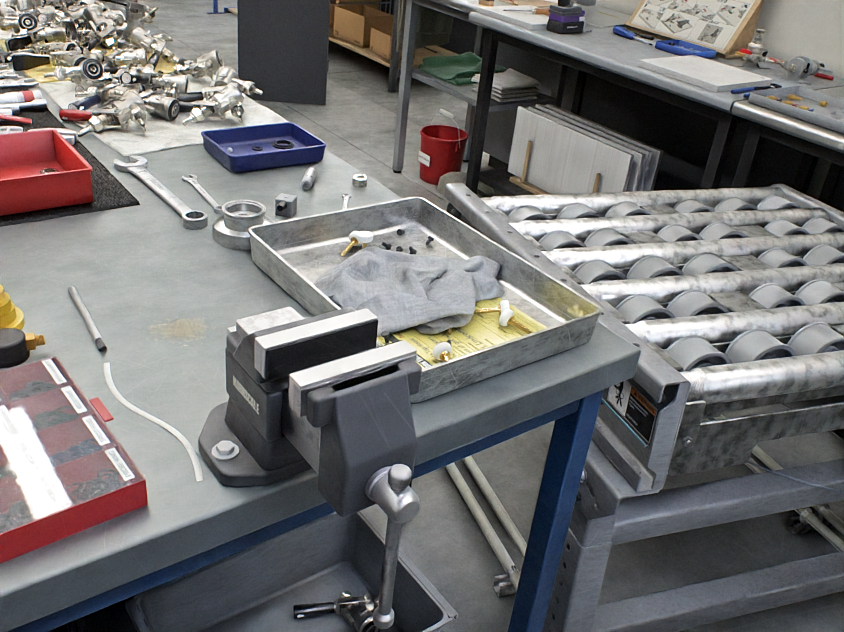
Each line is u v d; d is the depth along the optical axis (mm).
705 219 1945
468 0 3374
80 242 1173
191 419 859
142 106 1577
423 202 1310
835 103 2403
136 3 2038
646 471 1322
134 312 1027
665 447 1249
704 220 1943
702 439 1280
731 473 2337
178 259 1158
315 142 1560
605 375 1047
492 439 1014
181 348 969
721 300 1570
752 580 1679
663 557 2029
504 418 956
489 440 1011
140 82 1717
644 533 1439
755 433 1316
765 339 1402
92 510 711
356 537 1609
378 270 1152
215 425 829
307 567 1589
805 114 2229
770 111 2297
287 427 763
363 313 747
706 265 1702
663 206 2050
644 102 3385
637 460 1345
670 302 1554
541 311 1126
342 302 1058
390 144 4485
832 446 2497
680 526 1463
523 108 3361
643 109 3397
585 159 3150
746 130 3048
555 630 1508
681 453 1270
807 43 2845
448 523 2055
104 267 1117
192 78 1927
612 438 1400
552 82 3848
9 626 669
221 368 943
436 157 3956
